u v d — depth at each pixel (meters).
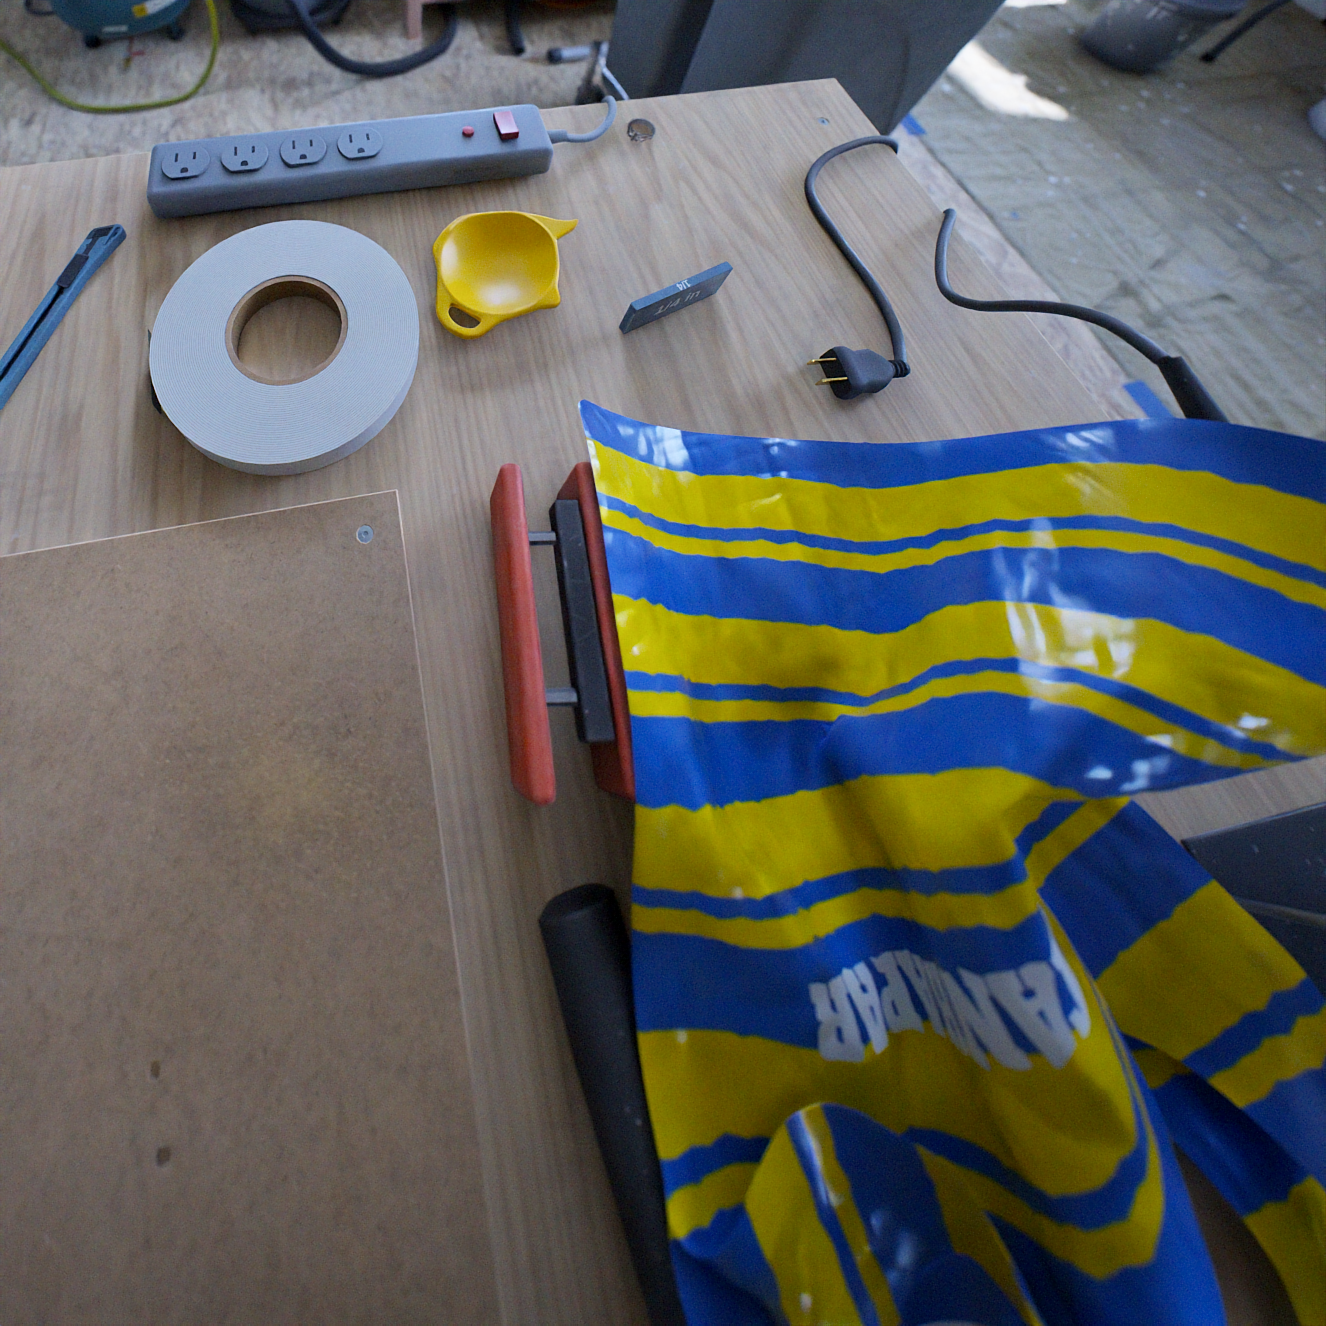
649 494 0.341
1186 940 0.257
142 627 0.323
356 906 0.266
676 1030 0.232
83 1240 0.218
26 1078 0.238
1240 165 1.699
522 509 0.308
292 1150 0.230
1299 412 1.294
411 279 0.454
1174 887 0.266
